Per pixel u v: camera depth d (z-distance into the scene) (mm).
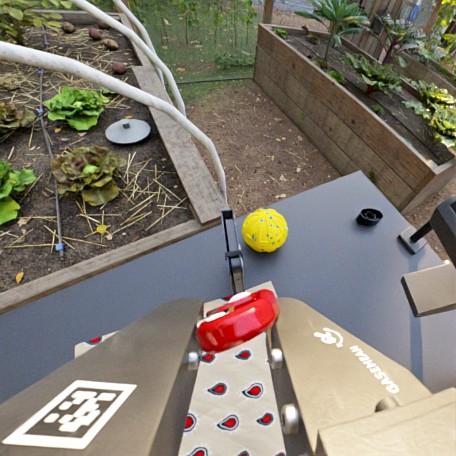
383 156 1362
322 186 558
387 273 470
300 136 1868
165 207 646
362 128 1399
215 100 1821
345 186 583
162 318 70
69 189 519
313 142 1832
